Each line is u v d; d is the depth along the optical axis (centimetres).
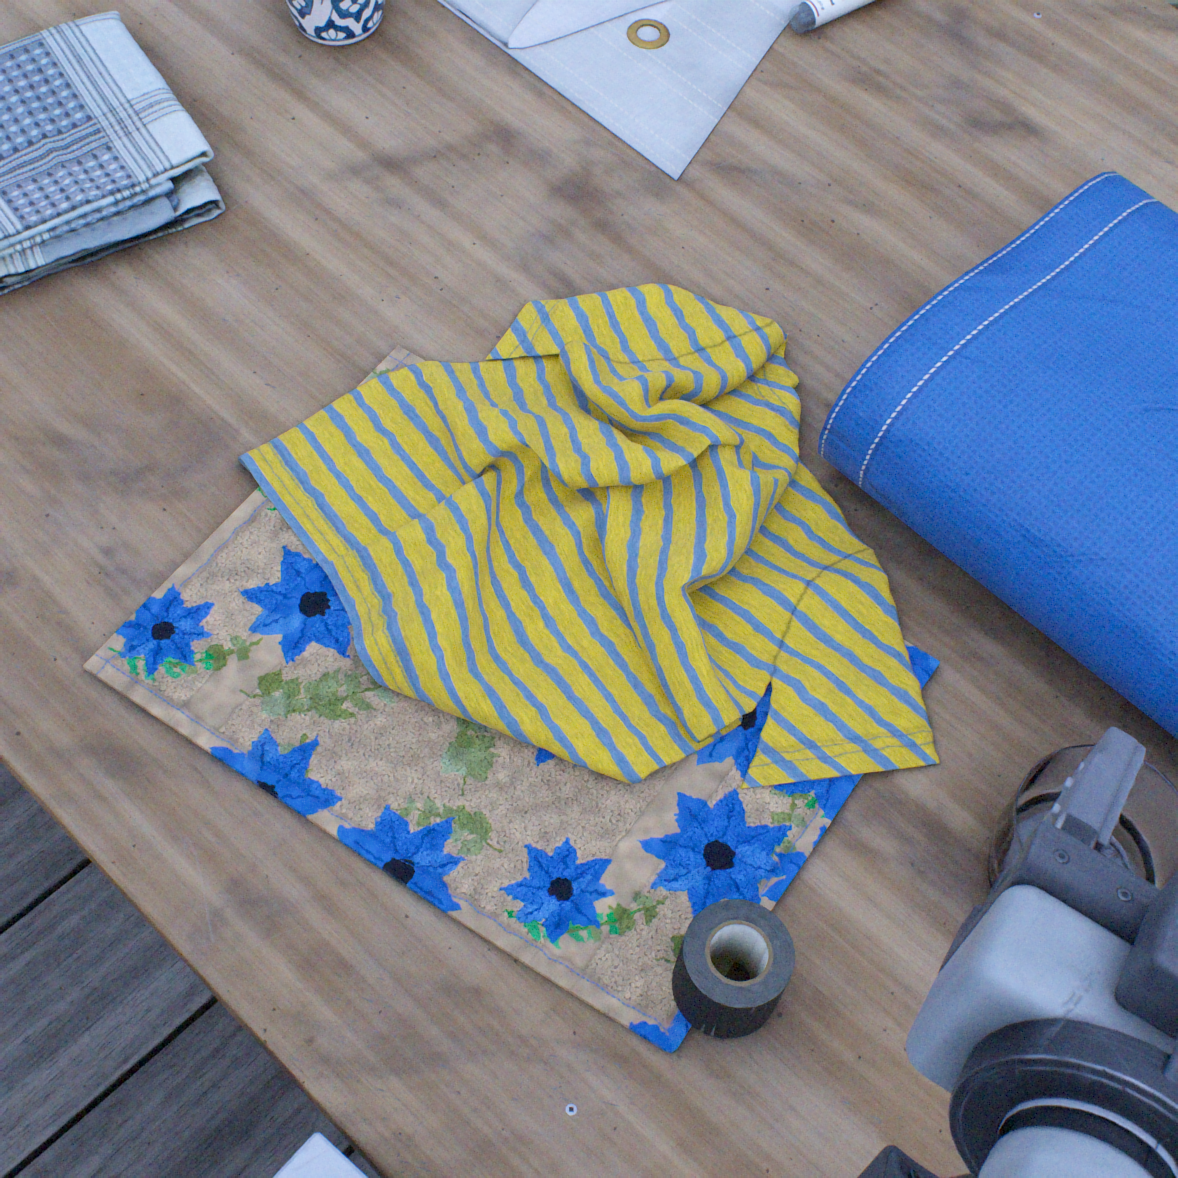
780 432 95.9
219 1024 157.2
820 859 84.7
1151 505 84.5
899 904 83.7
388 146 107.3
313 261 102.2
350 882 82.7
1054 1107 41.8
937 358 88.5
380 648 86.5
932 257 105.1
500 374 98.4
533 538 91.9
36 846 165.0
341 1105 77.4
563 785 85.5
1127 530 84.1
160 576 90.7
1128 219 95.7
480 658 87.4
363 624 88.5
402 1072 78.3
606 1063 79.0
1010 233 106.4
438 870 82.9
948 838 85.6
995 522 86.4
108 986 158.5
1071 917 41.9
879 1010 81.0
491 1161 76.5
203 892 82.1
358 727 86.5
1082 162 109.9
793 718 87.6
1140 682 84.6
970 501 86.9
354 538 91.8
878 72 113.0
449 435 94.2
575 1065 78.9
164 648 88.2
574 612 90.1
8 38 110.2
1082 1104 39.3
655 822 84.8
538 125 108.9
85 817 83.7
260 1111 153.5
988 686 90.1
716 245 104.6
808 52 113.6
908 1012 81.0
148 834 83.4
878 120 110.8
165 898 81.8
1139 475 85.3
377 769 85.4
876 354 89.0
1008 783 87.3
